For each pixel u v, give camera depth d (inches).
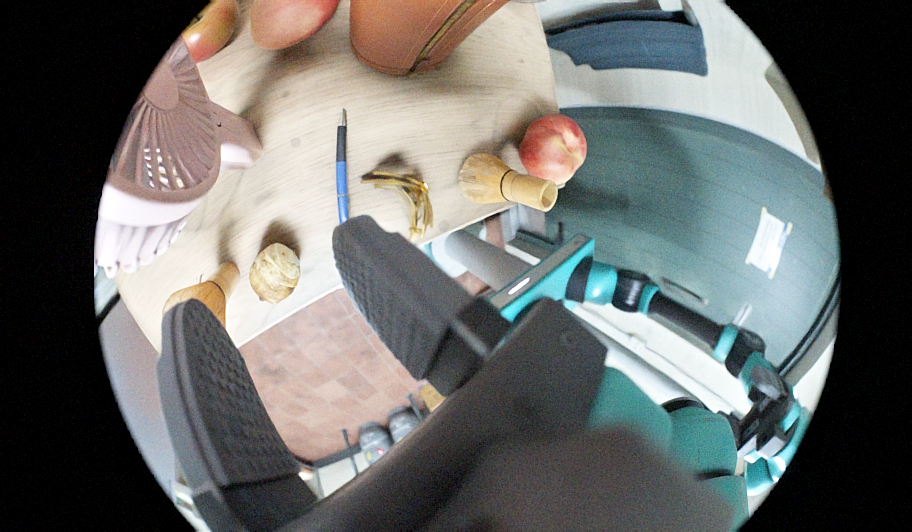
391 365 59.91
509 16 6.12
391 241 2.08
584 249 27.10
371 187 7.55
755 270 13.32
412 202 7.96
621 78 17.16
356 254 2.06
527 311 23.60
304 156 5.64
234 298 5.63
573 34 8.57
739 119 6.46
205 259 4.37
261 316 6.62
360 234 2.05
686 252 25.36
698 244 22.74
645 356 34.82
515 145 10.16
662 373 16.22
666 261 29.69
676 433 2.16
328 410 53.02
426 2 2.07
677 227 25.44
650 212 29.11
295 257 6.16
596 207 39.06
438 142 8.14
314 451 55.88
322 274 7.76
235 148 2.70
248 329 6.34
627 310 23.85
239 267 5.49
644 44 6.88
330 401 52.28
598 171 34.56
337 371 50.17
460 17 2.81
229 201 4.46
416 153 7.89
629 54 9.05
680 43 4.21
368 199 7.68
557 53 18.80
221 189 4.07
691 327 15.23
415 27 2.98
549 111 10.27
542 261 26.98
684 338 25.71
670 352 28.74
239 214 4.90
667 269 30.00
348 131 6.12
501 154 9.98
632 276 23.39
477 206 10.56
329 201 6.86
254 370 35.32
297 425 47.81
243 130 3.16
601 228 40.32
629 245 35.95
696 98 10.27
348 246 2.13
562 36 9.25
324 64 4.29
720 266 19.76
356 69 5.04
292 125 4.86
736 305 17.74
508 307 22.71
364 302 2.48
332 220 7.21
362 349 52.16
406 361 2.41
